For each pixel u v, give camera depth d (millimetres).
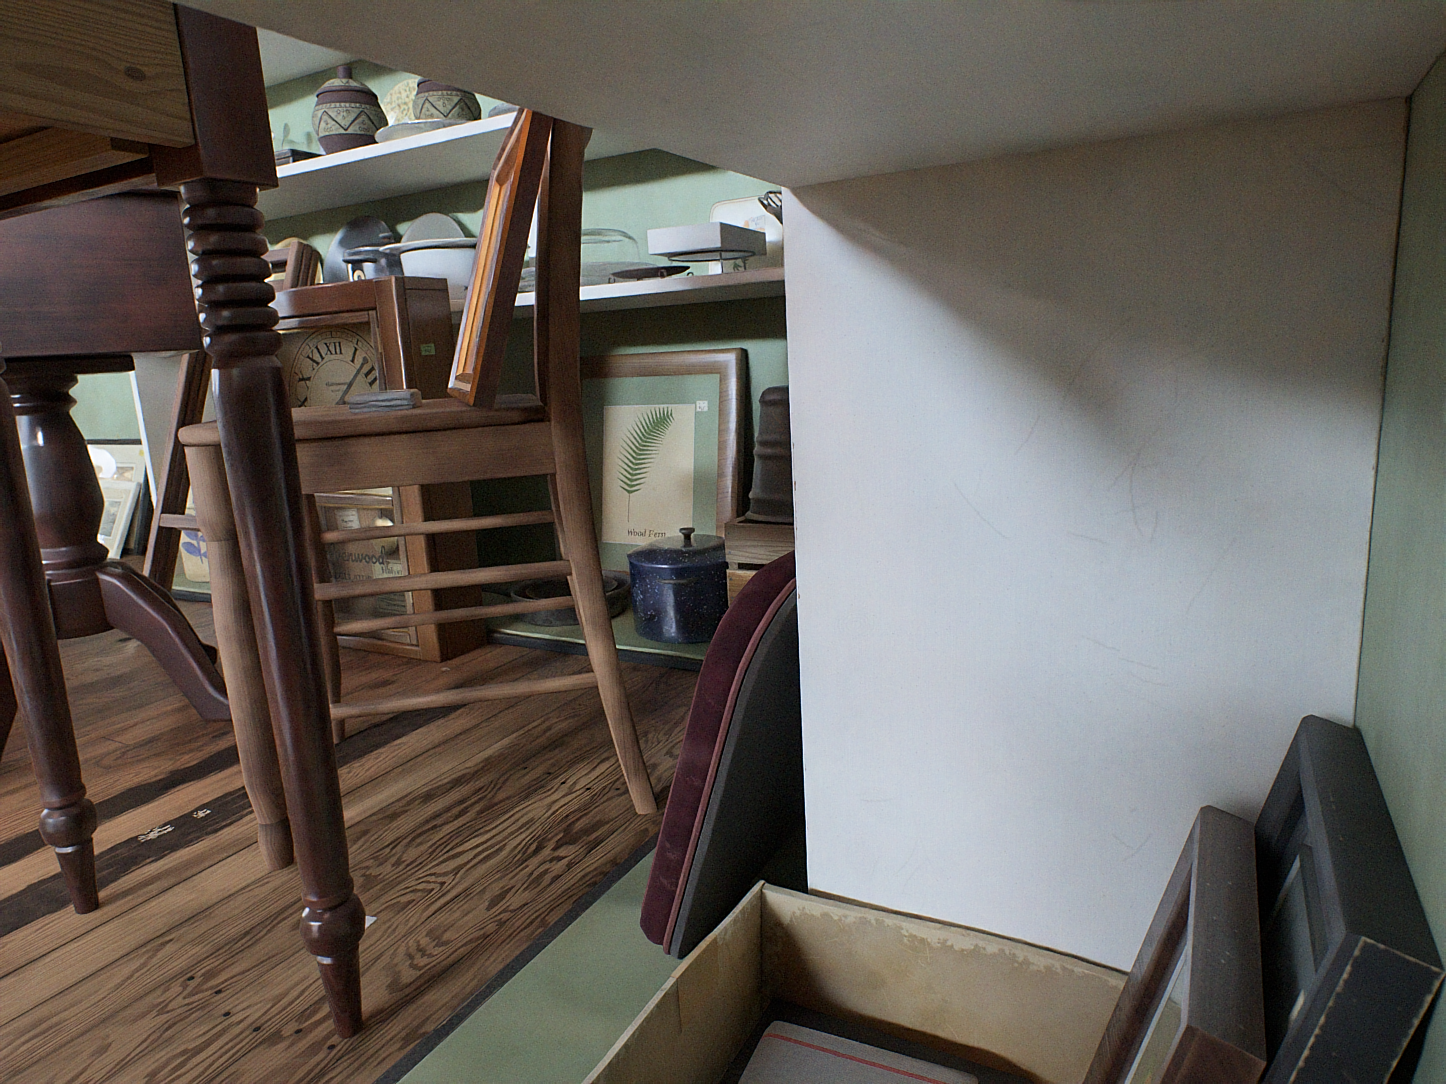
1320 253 405
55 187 636
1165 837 488
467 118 1625
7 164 571
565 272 828
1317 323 410
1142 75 326
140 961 757
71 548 1239
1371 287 398
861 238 503
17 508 755
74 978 740
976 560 508
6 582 756
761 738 630
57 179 581
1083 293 454
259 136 543
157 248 1121
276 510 571
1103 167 439
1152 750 482
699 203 1614
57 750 793
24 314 1054
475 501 2022
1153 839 491
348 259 1718
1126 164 434
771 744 660
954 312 487
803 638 571
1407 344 358
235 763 1135
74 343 1085
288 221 2133
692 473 1679
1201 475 445
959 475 503
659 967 683
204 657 1271
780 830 806
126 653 1624
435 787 1040
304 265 1677
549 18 240
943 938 547
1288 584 436
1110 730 491
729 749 587
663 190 1643
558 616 1559
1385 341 400
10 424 749
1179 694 470
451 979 713
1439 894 264
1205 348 433
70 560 1231
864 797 573
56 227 1061
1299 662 441
